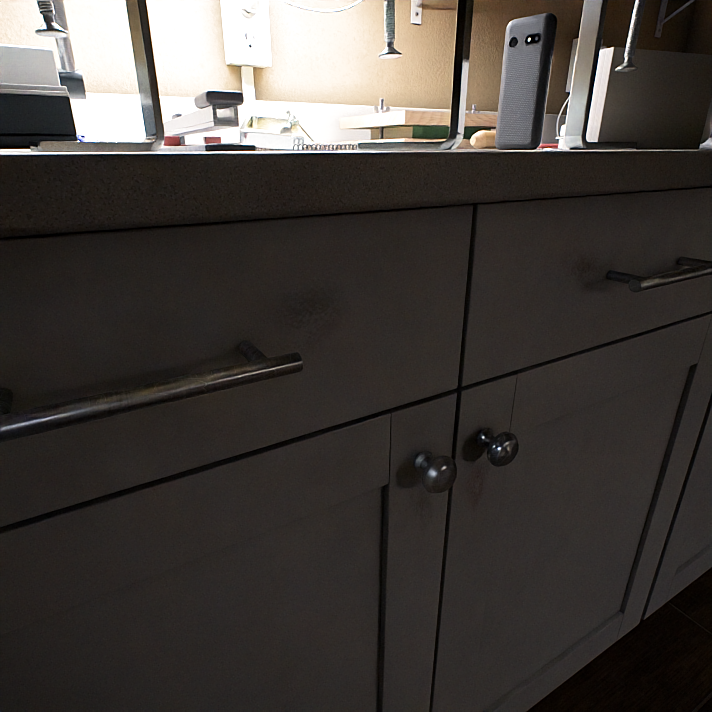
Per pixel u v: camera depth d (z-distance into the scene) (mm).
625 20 1204
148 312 266
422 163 294
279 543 382
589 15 384
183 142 667
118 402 231
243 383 262
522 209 385
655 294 530
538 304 434
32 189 202
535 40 459
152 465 297
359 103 927
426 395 399
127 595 328
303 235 297
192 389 247
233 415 314
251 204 250
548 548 618
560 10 1094
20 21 650
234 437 320
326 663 463
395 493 420
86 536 291
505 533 552
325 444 362
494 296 401
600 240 449
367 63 909
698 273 474
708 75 510
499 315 412
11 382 244
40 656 310
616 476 649
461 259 369
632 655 930
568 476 582
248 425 322
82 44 690
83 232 239
